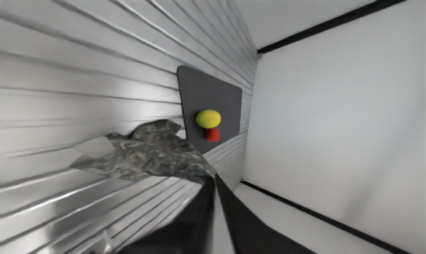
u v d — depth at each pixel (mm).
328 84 443
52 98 106
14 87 91
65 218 130
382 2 318
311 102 491
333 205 533
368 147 415
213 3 251
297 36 453
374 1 323
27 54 92
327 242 466
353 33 374
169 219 281
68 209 130
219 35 292
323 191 545
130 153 94
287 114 564
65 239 134
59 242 130
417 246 398
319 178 543
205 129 323
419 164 355
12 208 101
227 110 417
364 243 460
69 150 122
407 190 382
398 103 352
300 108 522
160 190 238
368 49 363
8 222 101
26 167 102
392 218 421
